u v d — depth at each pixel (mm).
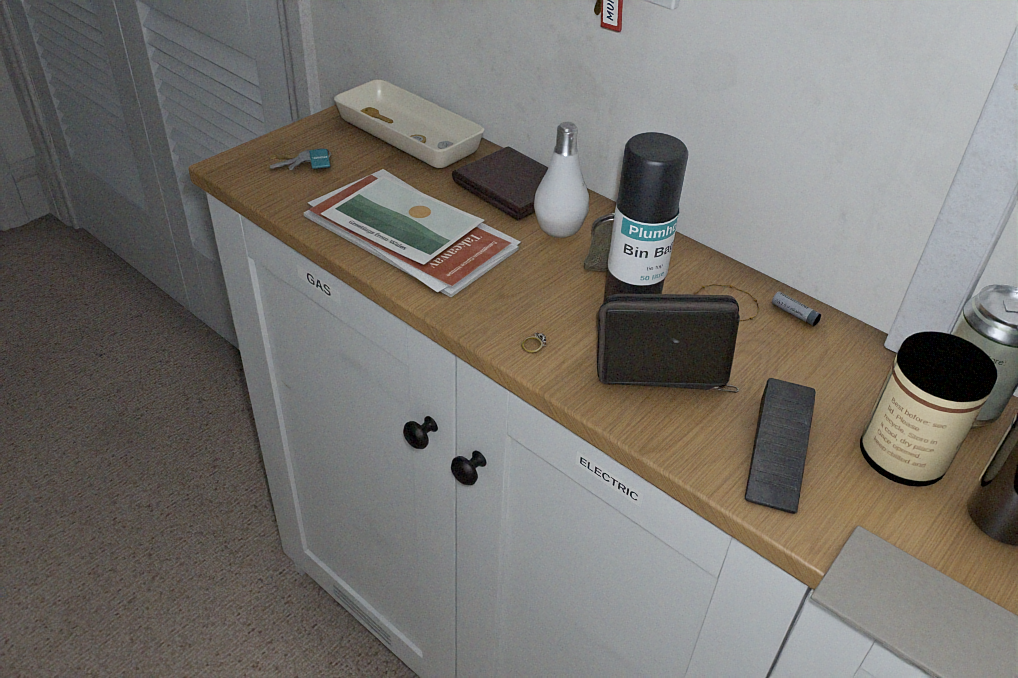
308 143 1124
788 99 843
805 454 741
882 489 736
